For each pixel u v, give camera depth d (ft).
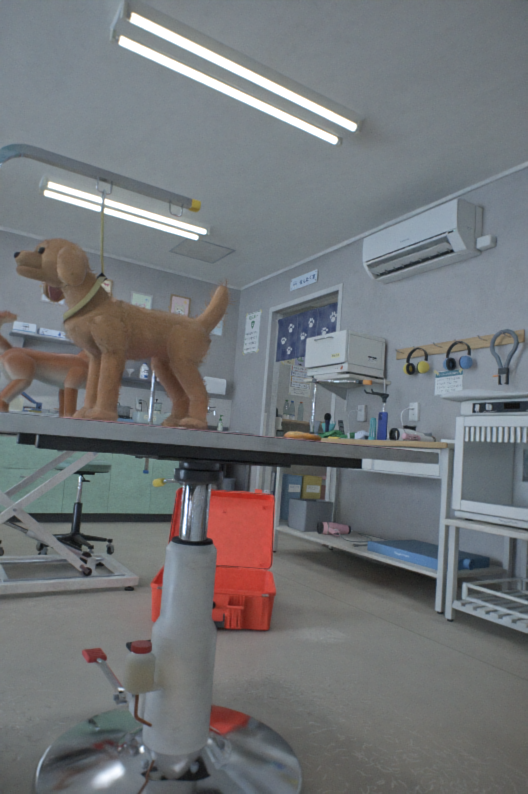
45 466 9.018
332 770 3.869
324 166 10.532
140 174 11.409
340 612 7.856
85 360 8.621
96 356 3.549
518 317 9.623
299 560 11.459
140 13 6.976
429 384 11.201
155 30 7.055
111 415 3.279
